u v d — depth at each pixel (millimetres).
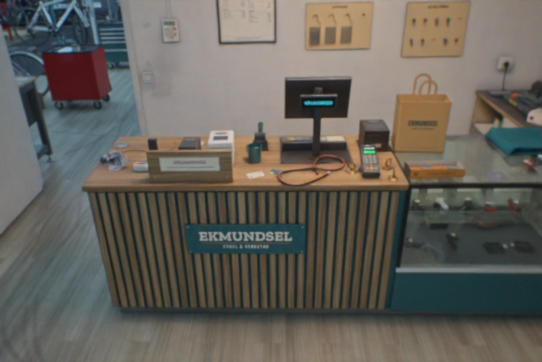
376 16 3447
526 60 3551
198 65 3675
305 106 2368
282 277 2569
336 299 2627
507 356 2446
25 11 13552
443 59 3574
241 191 2331
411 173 2295
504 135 2680
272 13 3464
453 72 3617
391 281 2570
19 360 2515
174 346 2570
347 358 2464
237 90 3758
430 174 2297
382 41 3530
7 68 3721
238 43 3567
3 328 2730
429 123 2491
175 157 2270
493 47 3516
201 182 2330
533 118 2987
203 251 2497
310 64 3635
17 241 3533
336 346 2538
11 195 3768
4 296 2980
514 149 2473
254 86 3736
